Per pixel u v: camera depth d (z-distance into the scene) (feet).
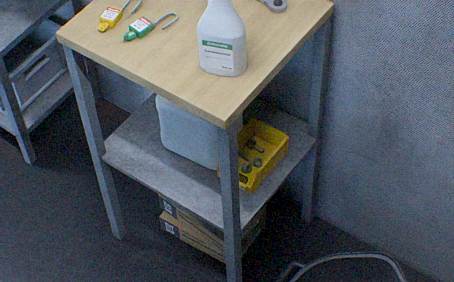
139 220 8.293
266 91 7.285
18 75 8.191
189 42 5.765
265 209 7.896
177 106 6.564
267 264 7.919
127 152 7.114
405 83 6.089
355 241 8.031
